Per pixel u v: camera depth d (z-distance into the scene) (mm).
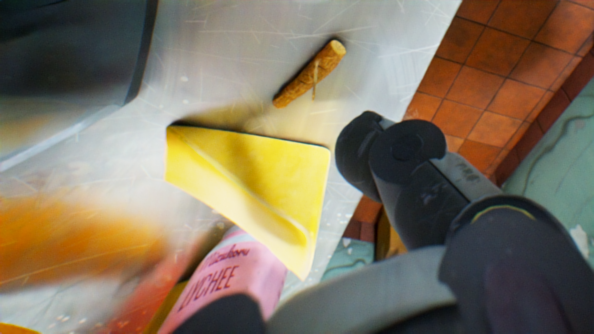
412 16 182
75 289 280
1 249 250
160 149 228
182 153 216
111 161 229
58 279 272
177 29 182
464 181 87
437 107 1439
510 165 1549
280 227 195
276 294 252
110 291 289
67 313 289
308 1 176
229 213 224
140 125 216
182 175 229
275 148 219
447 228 76
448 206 80
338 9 179
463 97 1415
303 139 229
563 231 70
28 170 224
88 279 278
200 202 258
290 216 187
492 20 1224
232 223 274
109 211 251
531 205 75
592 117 1186
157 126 218
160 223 264
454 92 1400
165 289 300
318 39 188
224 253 251
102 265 275
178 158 222
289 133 225
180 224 268
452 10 181
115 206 249
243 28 183
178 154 219
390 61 197
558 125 1333
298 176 208
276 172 205
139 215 257
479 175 90
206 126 220
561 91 1377
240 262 246
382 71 201
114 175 235
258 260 249
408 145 103
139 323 311
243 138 219
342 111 216
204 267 251
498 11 1206
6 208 236
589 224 1087
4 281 263
